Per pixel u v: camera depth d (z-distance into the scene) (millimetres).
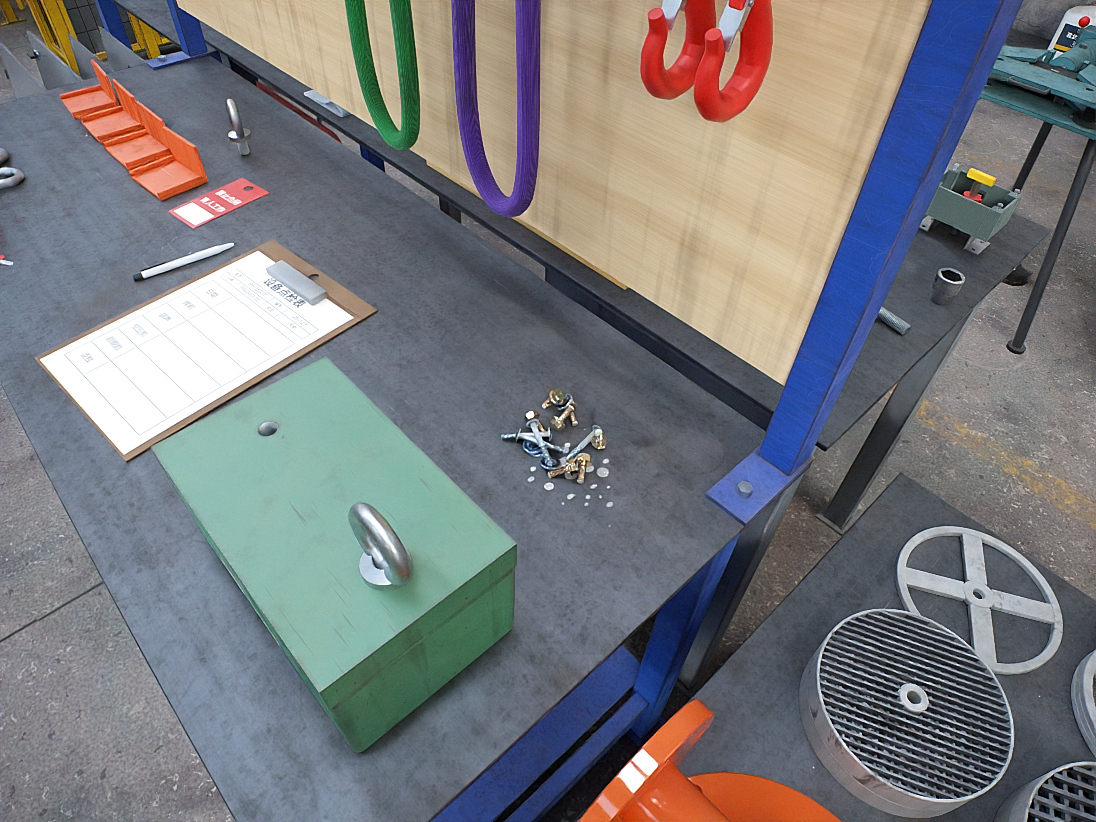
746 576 1040
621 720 1146
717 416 767
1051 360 2057
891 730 658
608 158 683
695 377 980
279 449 547
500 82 745
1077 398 1949
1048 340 2121
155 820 1173
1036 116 1845
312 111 1264
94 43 3119
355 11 765
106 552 629
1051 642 777
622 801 483
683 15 543
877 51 450
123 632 1402
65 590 1459
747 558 997
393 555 430
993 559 860
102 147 1147
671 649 1006
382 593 466
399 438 558
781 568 1551
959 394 1945
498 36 711
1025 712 730
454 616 493
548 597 613
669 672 1056
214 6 1206
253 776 506
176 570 619
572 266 948
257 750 519
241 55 1427
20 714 1282
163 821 1172
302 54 1049
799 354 617
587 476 706
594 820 487
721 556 823
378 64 906
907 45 435
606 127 664
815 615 803
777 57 503
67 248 948
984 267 980
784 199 559
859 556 859
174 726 1281
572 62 655
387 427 566
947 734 670
